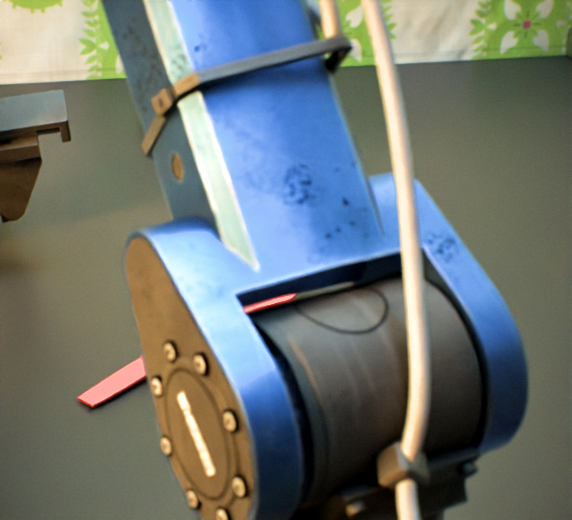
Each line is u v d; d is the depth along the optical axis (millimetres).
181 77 373
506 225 900
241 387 340
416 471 355
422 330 354
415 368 353
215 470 359
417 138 1053
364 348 359
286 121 378
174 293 359
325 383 350
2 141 808
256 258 365
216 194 369
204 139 370
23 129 801
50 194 958
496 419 375
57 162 1015
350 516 361
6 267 850
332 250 374
